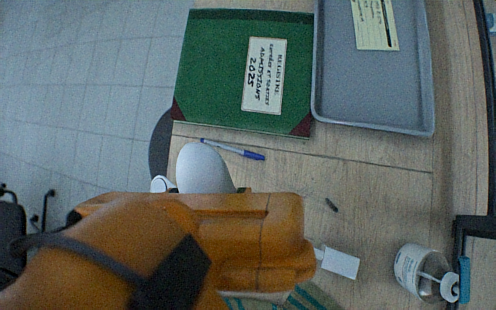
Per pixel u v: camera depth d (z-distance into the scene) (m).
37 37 1.923
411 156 0.469
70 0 1.888
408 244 0.430
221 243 0.149
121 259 0.080
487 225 0.327
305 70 0.498
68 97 1.728
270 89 0.503
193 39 0.542
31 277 0.058
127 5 1.740
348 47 0.511
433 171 0.458
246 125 0.501
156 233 0.103
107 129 1.624
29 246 0.069
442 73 0.477
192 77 0.530
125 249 0.084
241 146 0.520
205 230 0.154
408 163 0.468
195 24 0.547
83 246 0.069
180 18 1.642
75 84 1.733
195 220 0.159
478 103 0.455
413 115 0.474
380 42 0.501
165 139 0.937
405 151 0.472
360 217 0.470
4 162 1.816
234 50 0.524
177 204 0.158
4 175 1.796
